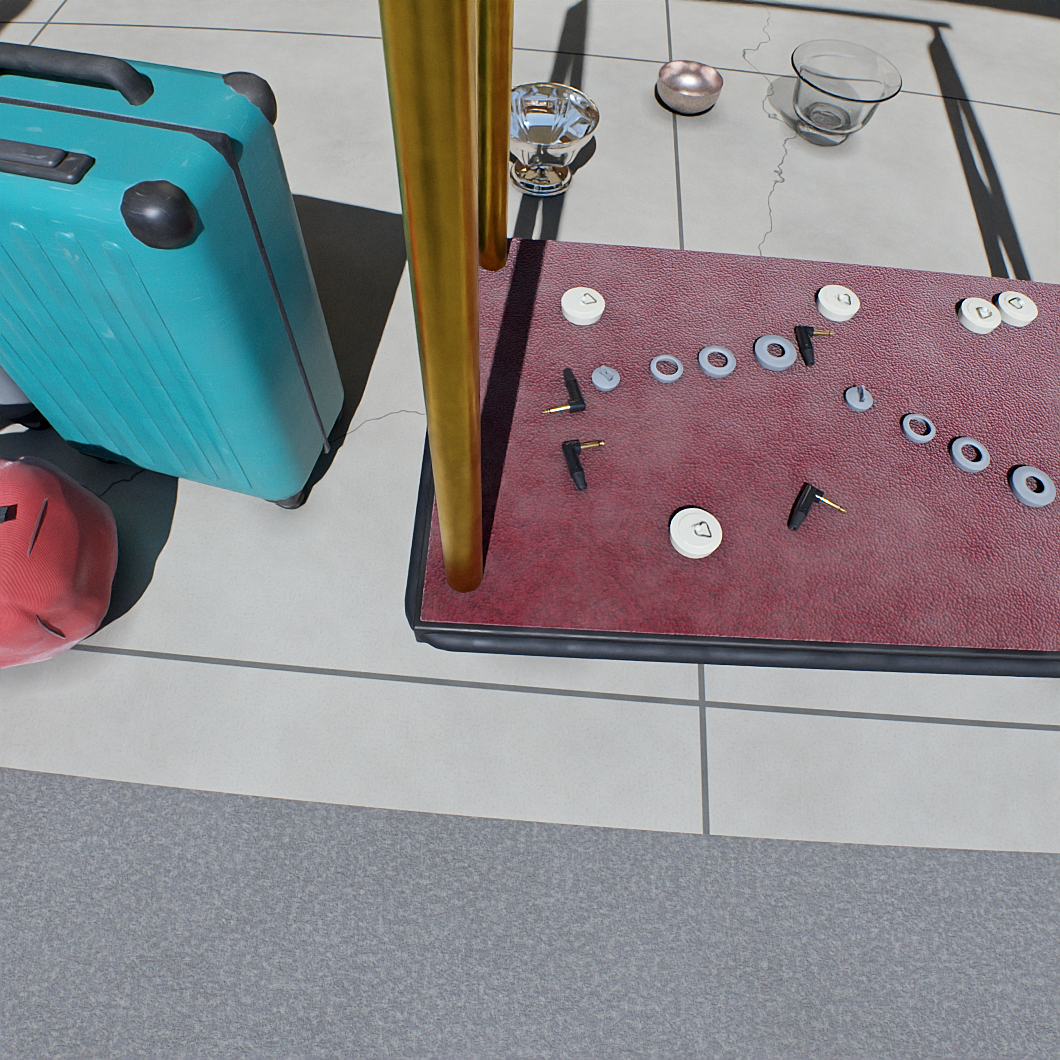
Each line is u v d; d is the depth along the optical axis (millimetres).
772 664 736
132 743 873
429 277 371
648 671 950
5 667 831
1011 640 735
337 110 1496
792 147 1512
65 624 823
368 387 1149
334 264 1276
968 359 920
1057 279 1363
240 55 1585
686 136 1509
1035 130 1610
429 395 463
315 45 1615
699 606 737
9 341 777
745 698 939
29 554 762
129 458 963
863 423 860
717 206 1403
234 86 644
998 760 913
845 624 735
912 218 1422
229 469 909
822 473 822
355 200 1361
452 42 270
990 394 893
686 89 1573
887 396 882
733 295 951
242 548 1005
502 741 898
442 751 889
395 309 1231
